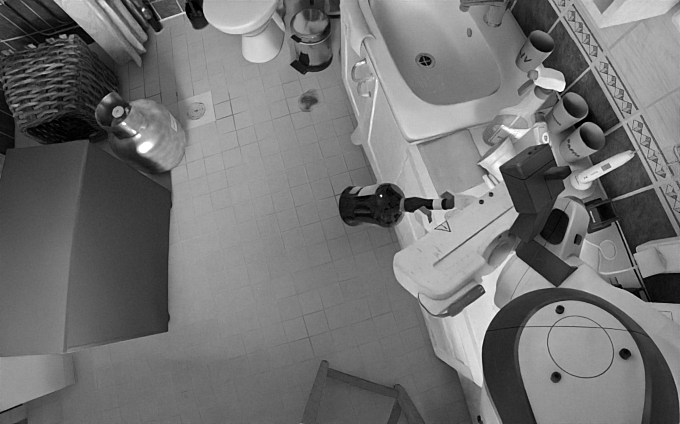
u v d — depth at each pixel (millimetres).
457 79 958
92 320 932
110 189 1083
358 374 1424
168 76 1800
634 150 627
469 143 749
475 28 862
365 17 850
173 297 1499
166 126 1399
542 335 158
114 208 1101
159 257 1396
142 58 1835
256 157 1672
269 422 1367
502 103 788
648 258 594
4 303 834
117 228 1111
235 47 1844
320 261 1548
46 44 1412
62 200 912
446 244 351
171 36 1873
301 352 1447
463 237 352
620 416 127
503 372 162
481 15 861
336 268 1541
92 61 1607
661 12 487
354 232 1582
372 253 1558
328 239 1573
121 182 1151
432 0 979
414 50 986
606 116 673
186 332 1460
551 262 262
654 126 569
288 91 1766
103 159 1049
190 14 1835
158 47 1854
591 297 167
